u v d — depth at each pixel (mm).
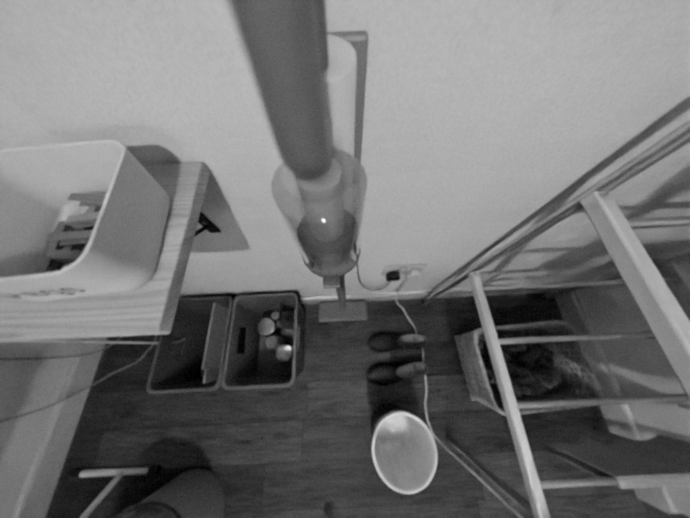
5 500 792
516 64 224
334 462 931
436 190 398
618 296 916
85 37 191
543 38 206
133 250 219
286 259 657
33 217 250
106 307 235
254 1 59
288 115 86
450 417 984
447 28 196
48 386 918
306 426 980
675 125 297
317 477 913
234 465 932
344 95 173
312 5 65
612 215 333
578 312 1063
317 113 90
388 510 871
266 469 925
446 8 185
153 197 251
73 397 987
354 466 925
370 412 996
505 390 577
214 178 348
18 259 234
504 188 402
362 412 997
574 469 910
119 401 1029
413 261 719
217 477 918
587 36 206
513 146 317
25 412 850
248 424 986
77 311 234
